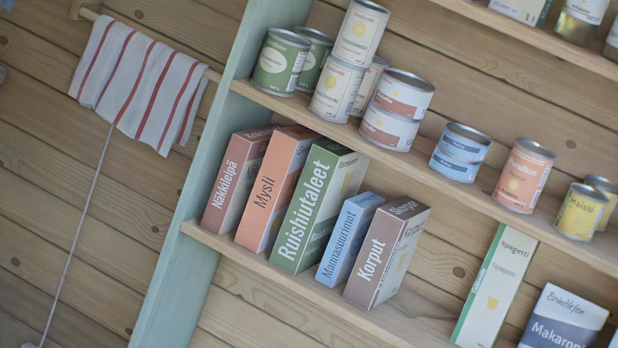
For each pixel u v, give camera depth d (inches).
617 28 83.19
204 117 106.09
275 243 94.90
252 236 95.86
